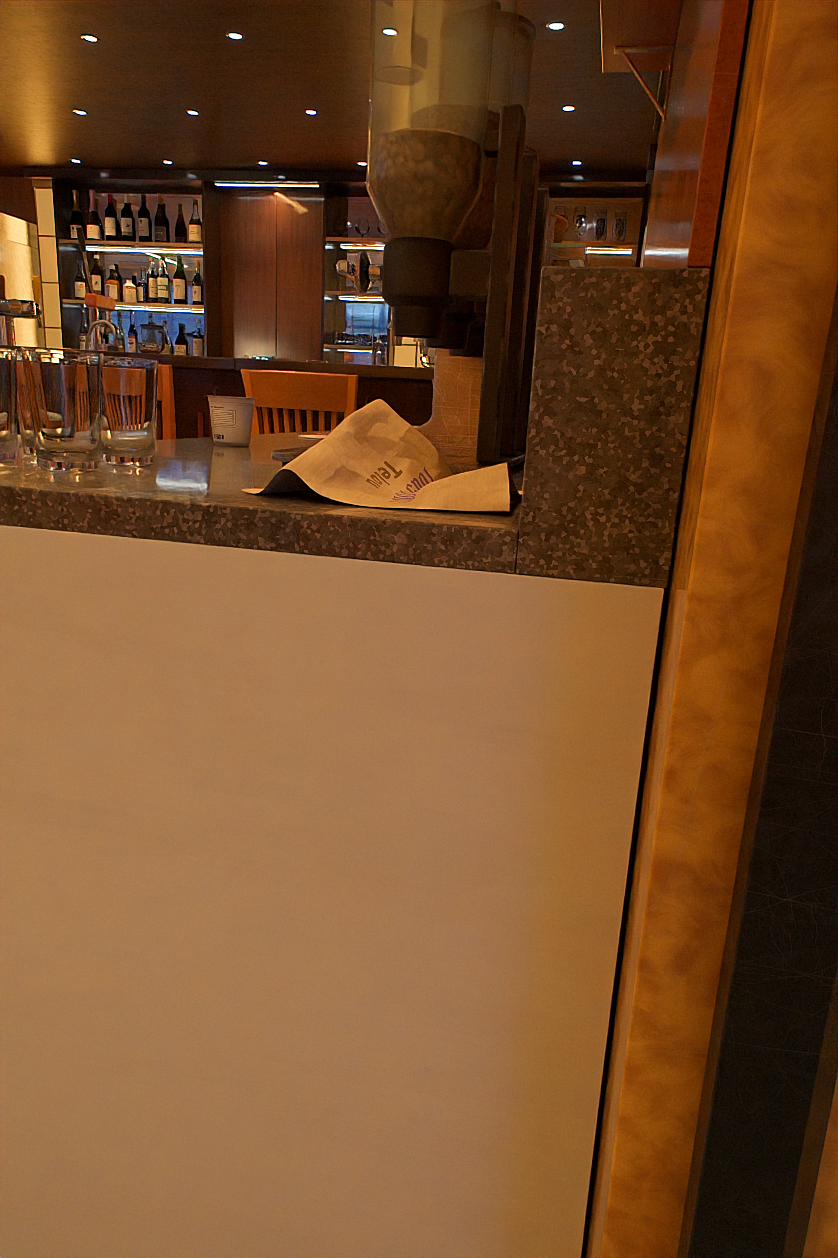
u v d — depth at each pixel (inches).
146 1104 29.22
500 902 24.42
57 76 153.72
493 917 24.58
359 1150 27.69
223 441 48.19
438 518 23.15
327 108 160.65
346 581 23.09
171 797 26.03
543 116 158.38
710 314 19.22
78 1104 29.90
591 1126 25.54
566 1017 24.84
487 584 22.24
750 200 15.45
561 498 21.29
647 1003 19.77
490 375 35.75
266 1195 29.01
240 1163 28.93
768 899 17.30
